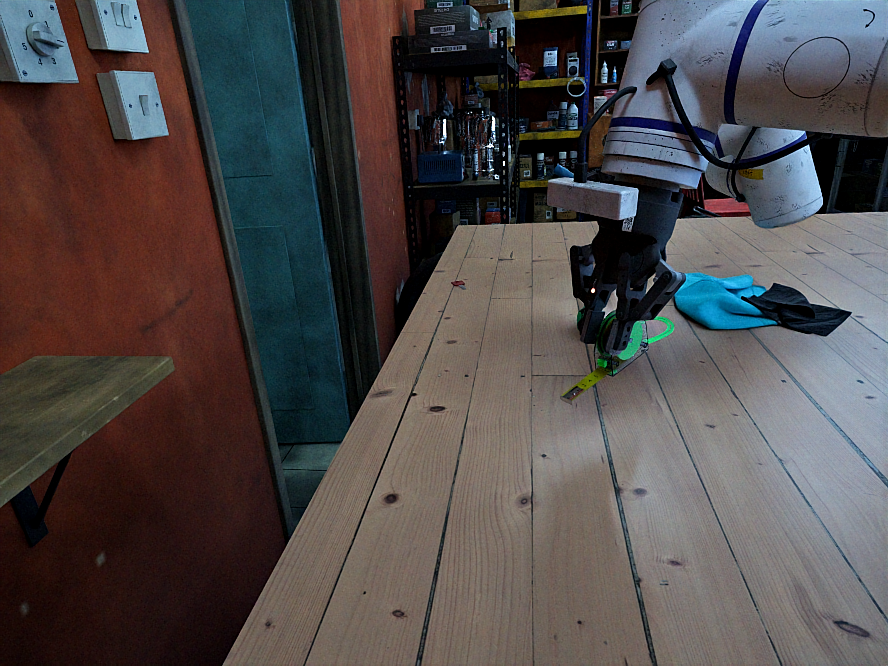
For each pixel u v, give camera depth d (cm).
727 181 100.4
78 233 73.0
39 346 67.3
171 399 91.6
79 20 73.6
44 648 68.4
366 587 46.9
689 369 78.2
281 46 167.9
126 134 78.4
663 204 54.8
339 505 56.5
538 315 99.8
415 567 48.5
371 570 48.5
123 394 56.7
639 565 47.3
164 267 89.8
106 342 77.7
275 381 211.5
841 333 85.8
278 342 205.2
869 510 51.7
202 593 100.5
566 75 466.6
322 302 198.8
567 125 485.6
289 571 49.0
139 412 84.2
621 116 54.5
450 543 50.8
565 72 498.4
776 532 49.9
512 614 43.7
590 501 54.8
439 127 280.0
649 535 50.3
